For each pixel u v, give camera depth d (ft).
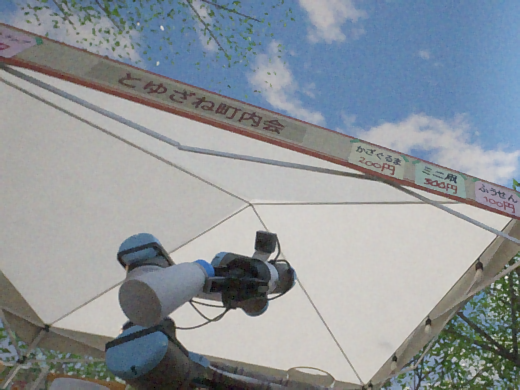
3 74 5.791
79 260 9.517
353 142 5.403
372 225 8.279
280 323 11.819
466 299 7.490
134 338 2.109
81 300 10.873
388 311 9.814
